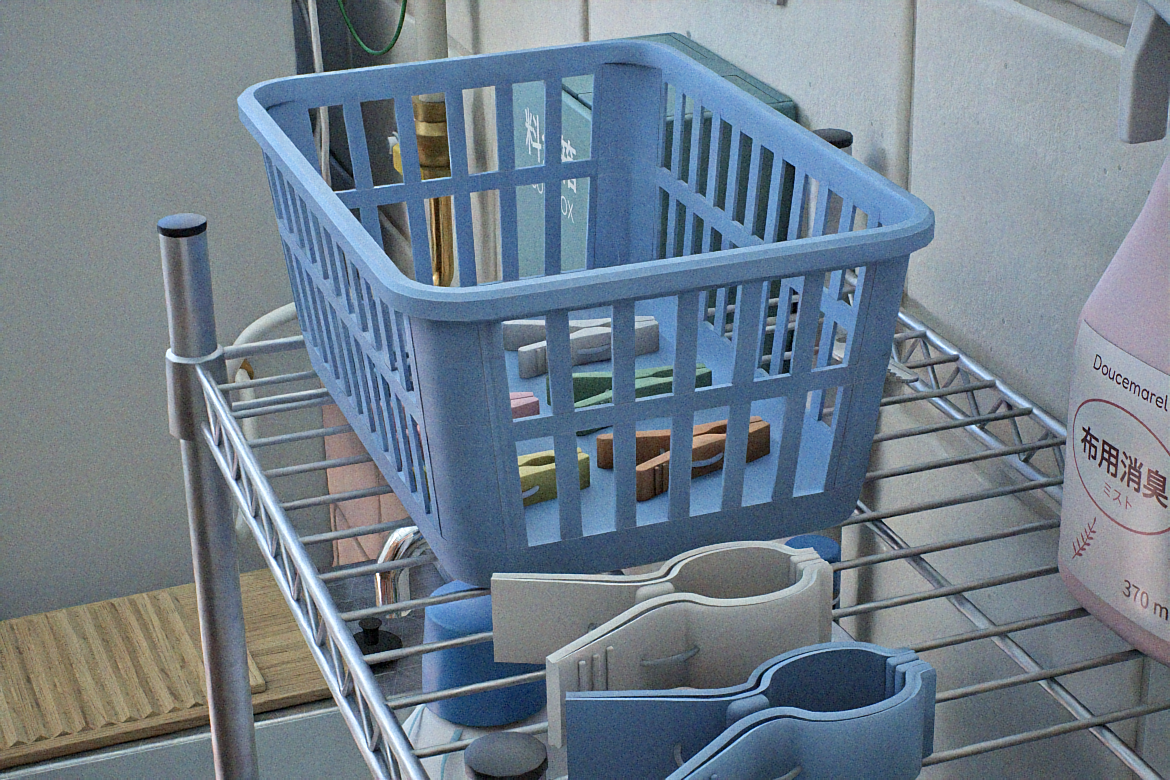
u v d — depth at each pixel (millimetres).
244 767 961
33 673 1637
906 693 585
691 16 1137
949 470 940
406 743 620
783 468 710
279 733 1594
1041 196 832
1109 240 792
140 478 1773
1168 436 617
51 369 1713
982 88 861
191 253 866
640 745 590
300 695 1607
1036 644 890
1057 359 840
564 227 1070
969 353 906
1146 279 623
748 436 769
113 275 1703
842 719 575
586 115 1016
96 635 1680
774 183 794
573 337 853
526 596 649
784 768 579
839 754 575
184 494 1791
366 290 710
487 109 1516
